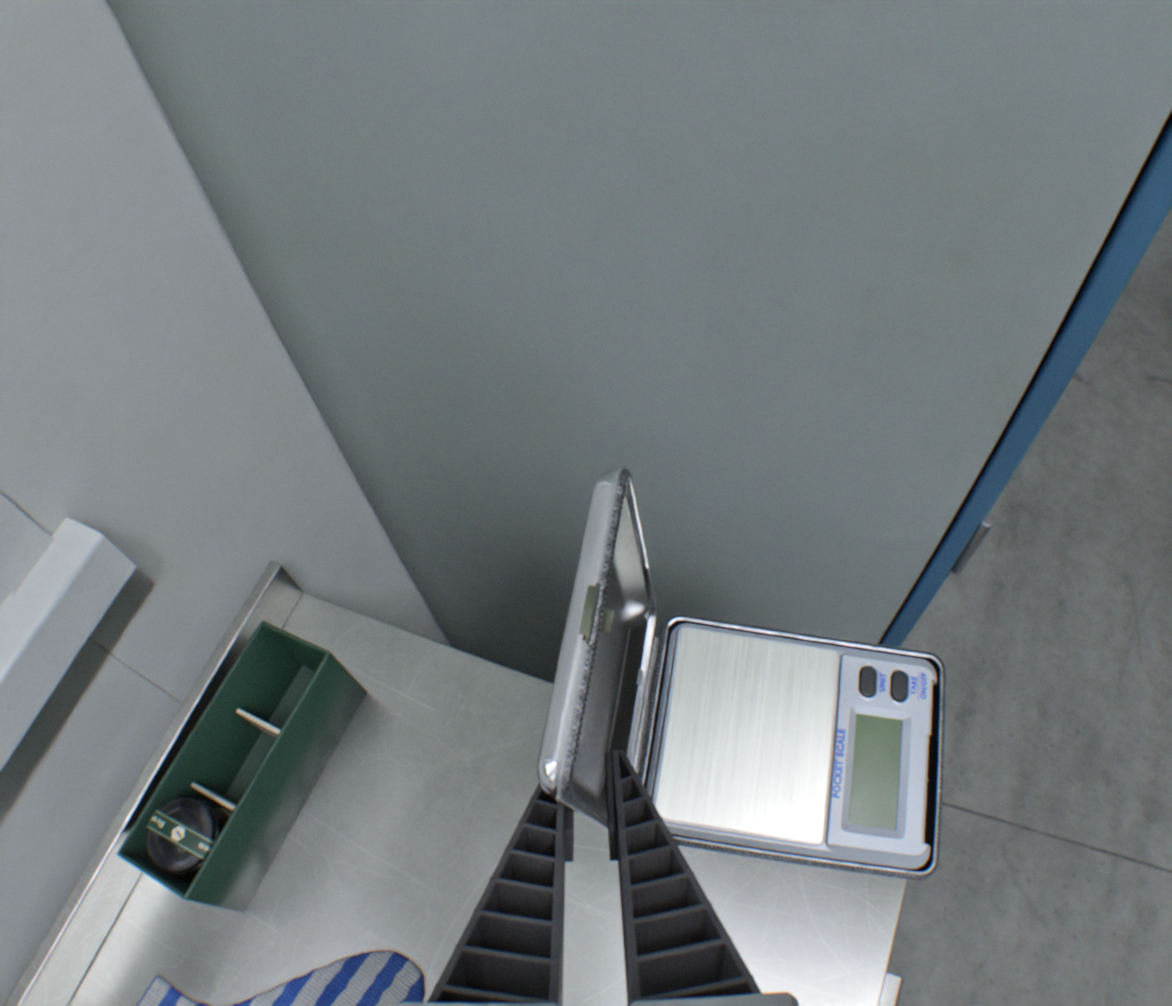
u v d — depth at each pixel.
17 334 0.367
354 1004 0.472
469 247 0.412
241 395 0.546
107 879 0.498
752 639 0.254
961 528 0.450
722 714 0.244
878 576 0.520
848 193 0.300
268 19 0.329
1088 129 0.238
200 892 0.457
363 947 0.495
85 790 0.489
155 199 0.424
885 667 0.249
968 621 1.468
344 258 0.458
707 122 0.299
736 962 0.128
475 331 0.470
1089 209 0.261
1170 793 1.239
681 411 0.459
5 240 0.346
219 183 0.440
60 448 0.412
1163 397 1.717
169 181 0.430
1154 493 1.576
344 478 0.706
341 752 0.574
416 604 0.924
